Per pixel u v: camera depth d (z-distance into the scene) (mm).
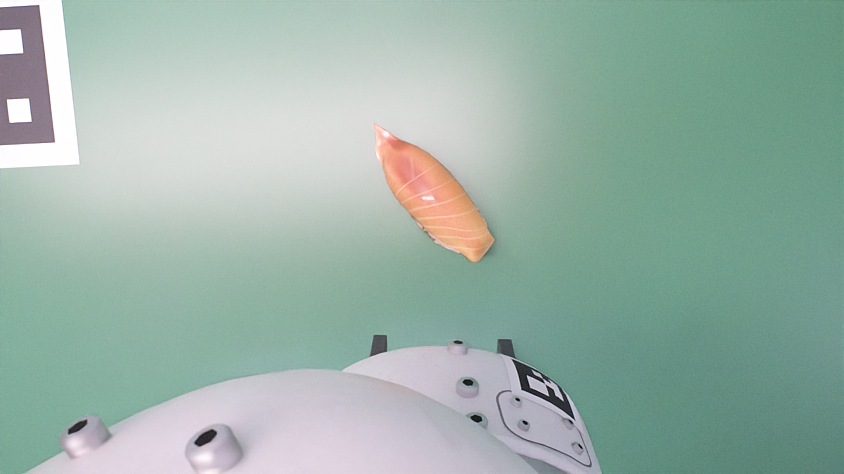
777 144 311
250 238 335
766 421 326
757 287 319
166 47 327
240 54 325
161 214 337
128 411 350
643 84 313
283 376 53
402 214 328
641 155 316
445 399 138
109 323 345
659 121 314
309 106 325
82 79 332
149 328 344
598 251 323
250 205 333
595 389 330
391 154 313
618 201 319
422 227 320
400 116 322
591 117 316
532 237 324
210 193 334
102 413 351
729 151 313
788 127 310
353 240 331
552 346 329
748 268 318
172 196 335
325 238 332
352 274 333
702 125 313
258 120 328
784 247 316
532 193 322
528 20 313
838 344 319
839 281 316
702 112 312
